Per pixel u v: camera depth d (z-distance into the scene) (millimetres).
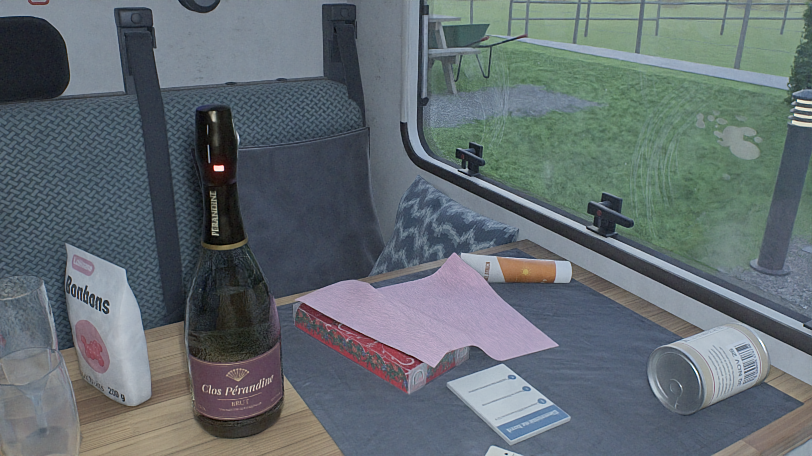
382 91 1526
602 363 804
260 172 1403
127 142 1319
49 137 1246
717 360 693
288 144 1452
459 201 1337
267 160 1412
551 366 797
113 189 1325
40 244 1284
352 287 897
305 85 1507
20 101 1281
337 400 727
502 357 811
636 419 705
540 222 1131
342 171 1498
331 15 1525
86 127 1275
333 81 1555
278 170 1422
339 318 829
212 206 604
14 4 1251
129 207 1349
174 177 1383
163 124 1346
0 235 1242
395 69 1459
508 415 699
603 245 1016
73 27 1315
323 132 1533
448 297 952
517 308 930
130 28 1363
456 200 1346
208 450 650
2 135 1206
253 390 648
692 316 904
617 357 817
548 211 1152
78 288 696
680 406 711
